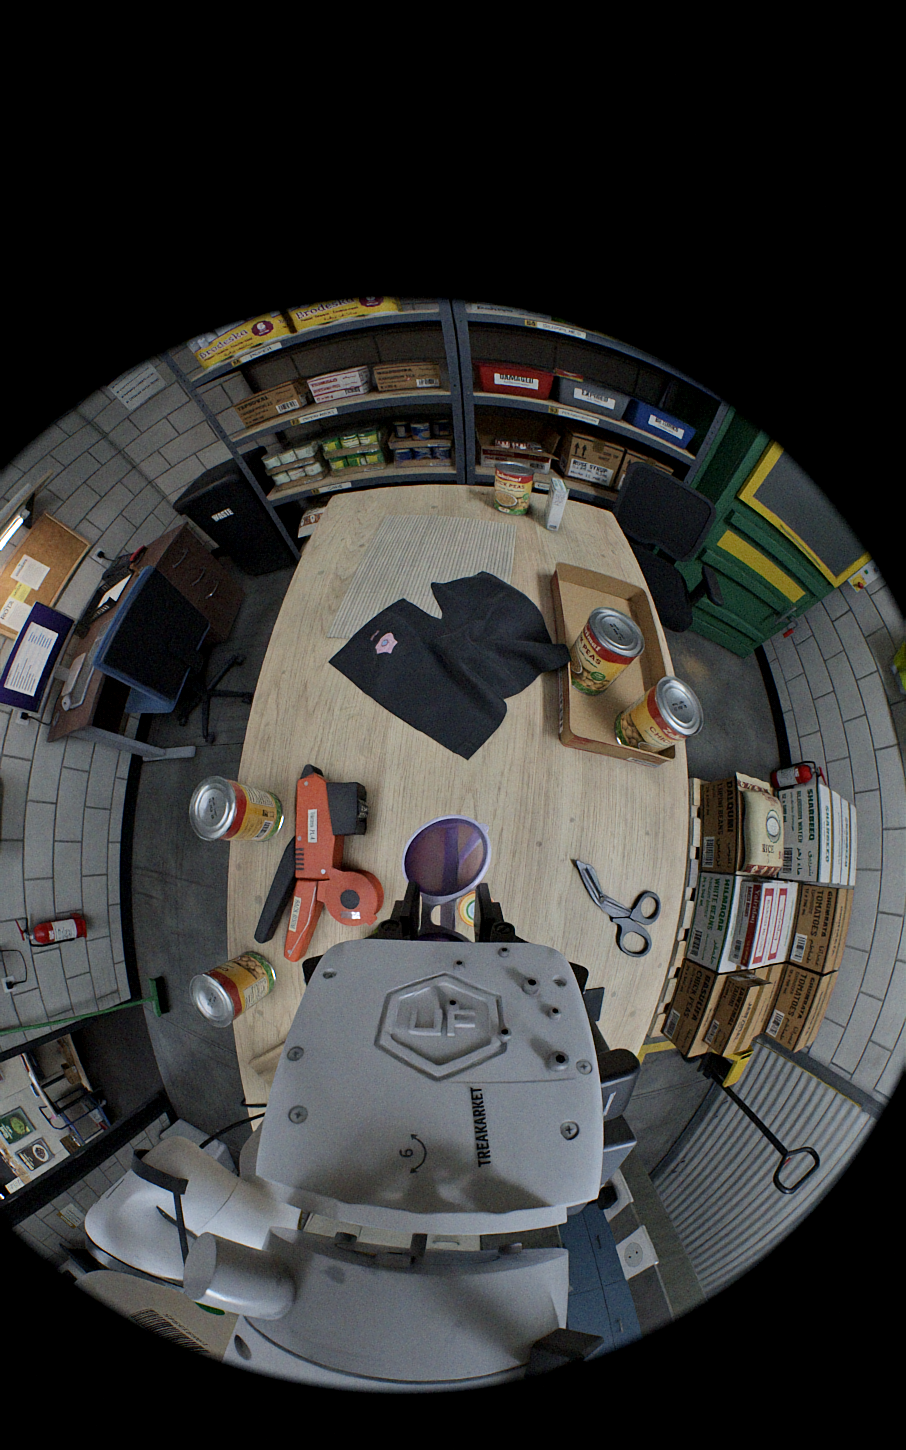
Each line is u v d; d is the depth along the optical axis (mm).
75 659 782
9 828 663
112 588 783
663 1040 1087
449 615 370
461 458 596
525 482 274
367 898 357
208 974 317
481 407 399
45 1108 994
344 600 403
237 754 1423
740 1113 608
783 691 795
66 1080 1537
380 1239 878
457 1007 86
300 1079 66
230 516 862
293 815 412
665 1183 775
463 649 334
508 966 103
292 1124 54
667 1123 1021
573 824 360
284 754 415
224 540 1039
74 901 1098
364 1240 857
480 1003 90
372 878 388
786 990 573
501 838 373
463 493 379
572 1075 61
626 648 246
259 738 422
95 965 1205
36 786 808
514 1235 828
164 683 870
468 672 341
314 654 412
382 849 394
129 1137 989
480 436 547
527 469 256
